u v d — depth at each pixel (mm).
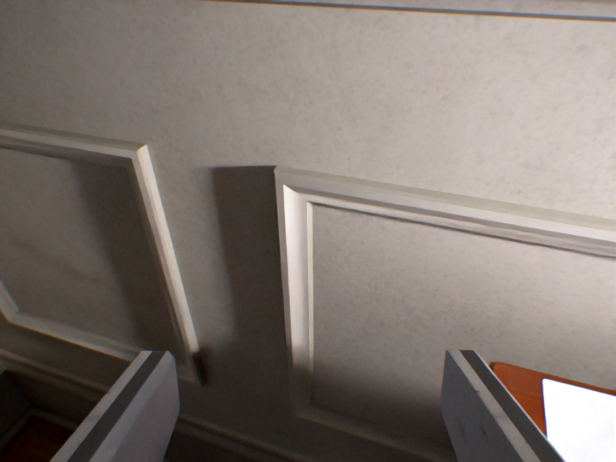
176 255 605
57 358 950
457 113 368
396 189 419
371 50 362
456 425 111
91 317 791
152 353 117
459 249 445
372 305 533
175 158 503
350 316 557
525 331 477
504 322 479
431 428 637
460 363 111
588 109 333
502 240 422
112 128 509
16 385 1078
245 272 577
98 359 883
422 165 405
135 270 659
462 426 107
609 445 370
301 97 407
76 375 969
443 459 650
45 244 702
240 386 754
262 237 529
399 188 420
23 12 457
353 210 461
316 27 366
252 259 557
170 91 452
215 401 817
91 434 84
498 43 328
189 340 696
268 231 520
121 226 609
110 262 669
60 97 508
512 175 382
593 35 306
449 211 406
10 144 577
